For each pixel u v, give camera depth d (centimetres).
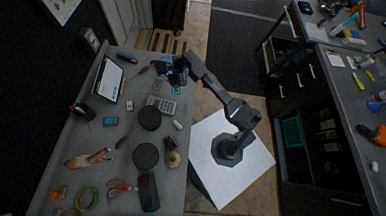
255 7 286.5
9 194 45.4
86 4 69.0
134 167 67.5
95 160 56.3
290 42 202.2
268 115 188.9
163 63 57.3
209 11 263.2
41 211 56.4
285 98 158.5
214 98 189.7
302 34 138.8
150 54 95.3
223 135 89.1
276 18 280.0
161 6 180.3
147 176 59.6
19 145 47.0
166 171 68.4
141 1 164.7
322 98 121.5
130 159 68.6
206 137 88.3
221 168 82.0
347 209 87.9
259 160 86.3
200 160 82.5
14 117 44.4
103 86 69.8
